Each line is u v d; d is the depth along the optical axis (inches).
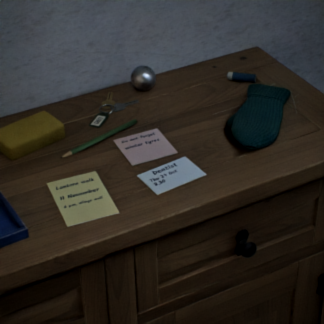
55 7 50.03
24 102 52.52
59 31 51.04
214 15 56.27
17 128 47.92
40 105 53.23
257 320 53.06
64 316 44.32
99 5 51.46
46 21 50.24
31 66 51.38
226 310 50.79
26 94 52.28
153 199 43.79
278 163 46.30
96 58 53.43
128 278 44.87
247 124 47.97
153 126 49.85
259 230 48.33
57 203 43.62
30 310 42.80
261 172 45.62
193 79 54.54
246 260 49.14
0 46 49.61
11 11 48.75
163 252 45.19
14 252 40.49
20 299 41.80
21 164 46.81
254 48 58.06
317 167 46.38
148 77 52.38
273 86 51.89
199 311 49.52
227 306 50.62
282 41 60.60
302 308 54.75
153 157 46.99
